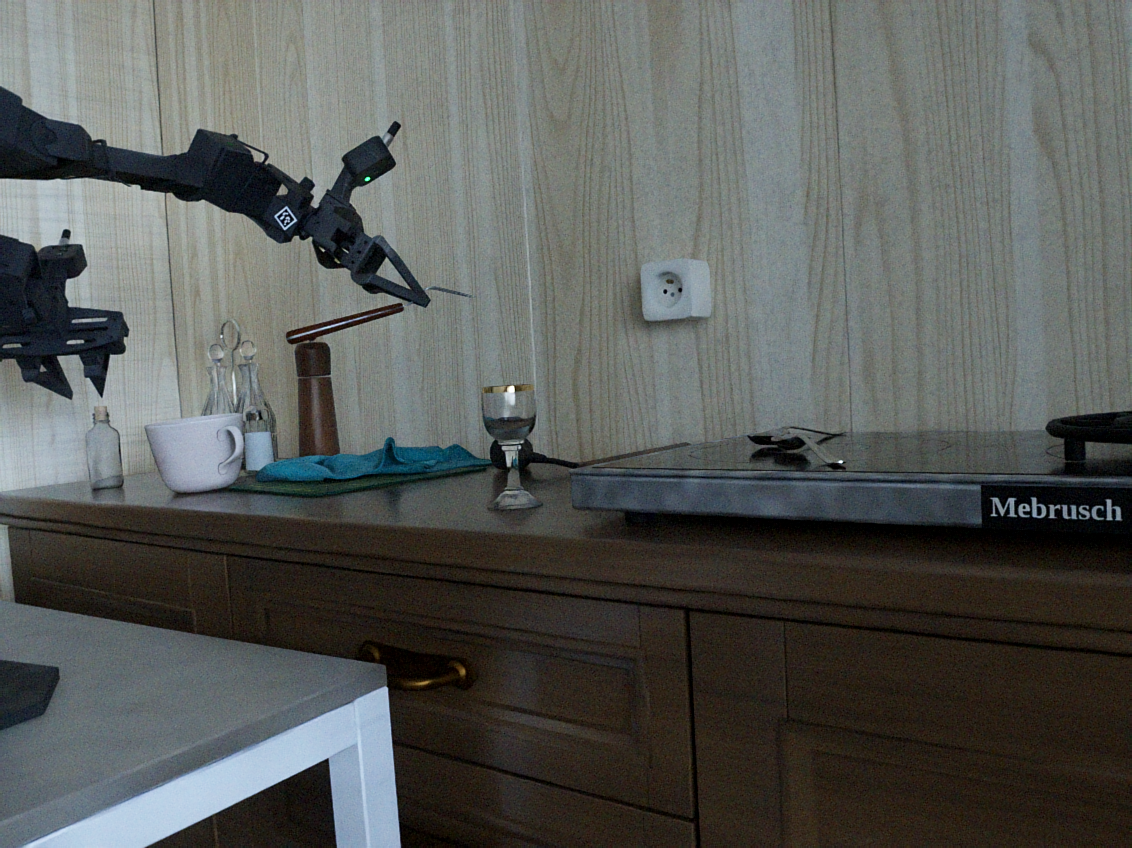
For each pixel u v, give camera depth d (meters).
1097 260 0.826
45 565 1.139
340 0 1.365
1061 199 0.838
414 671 0.761
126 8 1.607
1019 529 0.514
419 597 0.753
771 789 0.583
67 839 0.489
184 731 0.578
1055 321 0.850
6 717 0.595
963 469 0.556
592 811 0.668
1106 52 0.806
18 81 1.463
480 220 1.241
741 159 1.019
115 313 1.048
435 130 1.275
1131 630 0.443
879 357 0.949
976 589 0.483
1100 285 0.826
